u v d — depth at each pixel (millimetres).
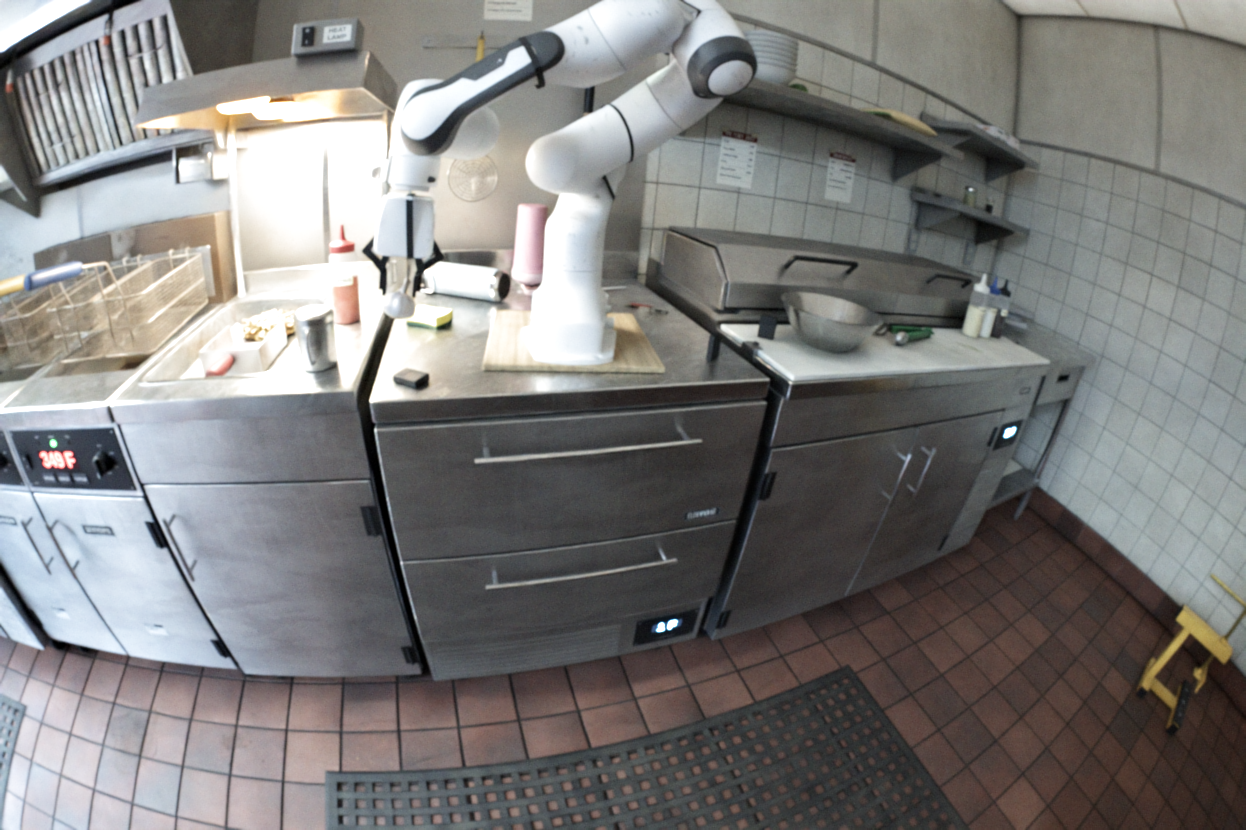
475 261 1381
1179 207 1037
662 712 1148
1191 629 724
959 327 1458
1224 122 639
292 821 683
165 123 653
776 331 1144
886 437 1085
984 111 1765
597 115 764
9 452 496
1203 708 581
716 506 997
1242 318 788
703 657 1324
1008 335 1543
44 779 346
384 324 1065
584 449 842
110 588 699
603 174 805
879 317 1035
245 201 1174
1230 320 857
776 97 1264
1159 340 1258
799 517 1103
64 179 810
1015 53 1664
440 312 1028
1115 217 1405
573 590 986
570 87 1331
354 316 983
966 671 1184
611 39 557
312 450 743
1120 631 1142
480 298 1212
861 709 1116
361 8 1043
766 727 1097
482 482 812
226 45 820
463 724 1057
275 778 770
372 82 756
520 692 1174
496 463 753
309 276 1220
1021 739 891
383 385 757
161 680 876
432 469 774
